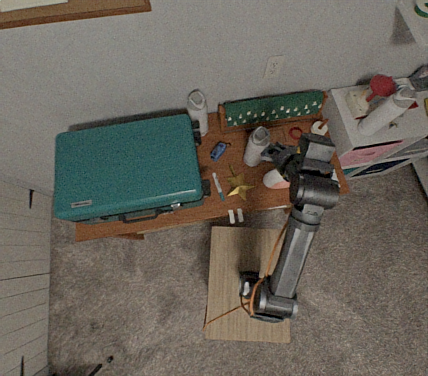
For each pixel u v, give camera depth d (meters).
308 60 0.925
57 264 1.641
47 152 1.237
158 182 0.798
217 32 0.733
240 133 1.105
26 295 1.390
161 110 1.068
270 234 0.944
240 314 0.859
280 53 0.863
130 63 0.786
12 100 0.850
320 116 1.137
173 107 1.063
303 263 0.432
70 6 0.580
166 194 0.789
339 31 0.815
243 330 0.843
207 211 0.997
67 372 1.457
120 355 1.486
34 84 0.799
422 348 1.514
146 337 1.516
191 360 1.482
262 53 0.848
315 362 1.486
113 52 0.734
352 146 1.028
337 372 1.472
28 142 1.119
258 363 1.481
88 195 0.782
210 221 1.578
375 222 1.750
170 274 1.630
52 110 0.937
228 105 0.989
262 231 0.947
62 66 0.750
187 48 0.770
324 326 1.545
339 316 1.563
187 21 0.680
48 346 1.497
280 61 0.896
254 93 1.071
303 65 0.948
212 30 0.723
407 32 0.878
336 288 1.614
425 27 0.701
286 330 0.845
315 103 1.024
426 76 1.109
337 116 1.098
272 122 1.104
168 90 0.948
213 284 0.888
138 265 1.645
